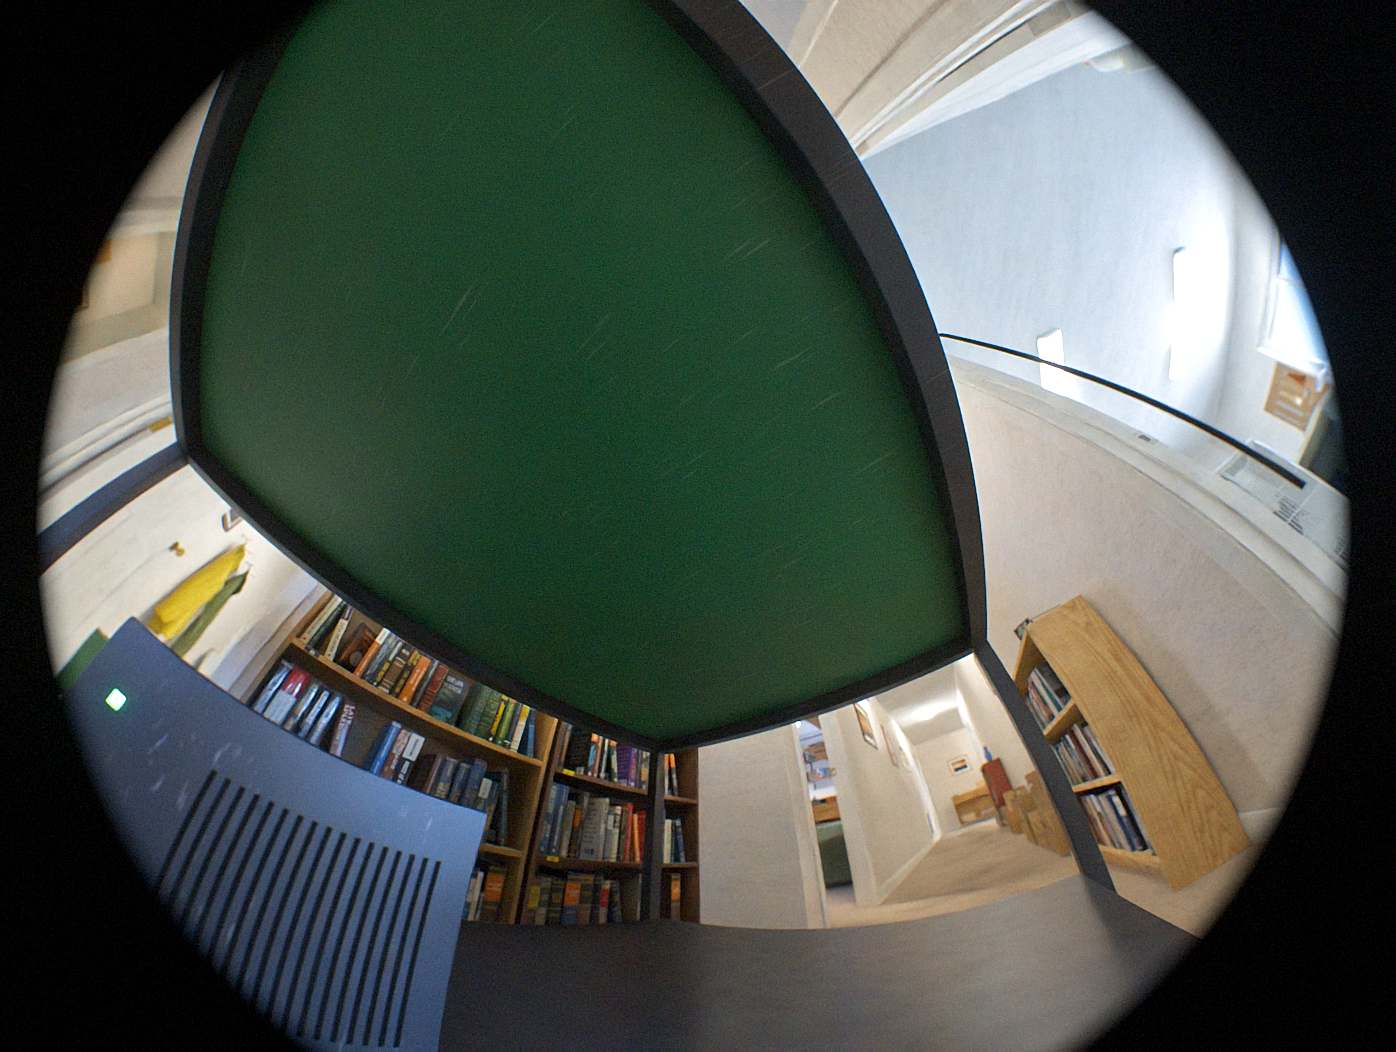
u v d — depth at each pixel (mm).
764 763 1372
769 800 1229
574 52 147
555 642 710
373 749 641
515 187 229
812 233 266
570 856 814
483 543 524
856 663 783
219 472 378
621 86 175
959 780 5977
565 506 478
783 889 915
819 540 519
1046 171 862
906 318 276
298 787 105
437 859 145
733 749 1518
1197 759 275
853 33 293
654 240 274
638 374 363
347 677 604
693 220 262
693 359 353
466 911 496
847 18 265
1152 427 1720
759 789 1292
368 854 114
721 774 1452
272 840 75
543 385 367
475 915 503
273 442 375
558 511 483
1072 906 177
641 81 173
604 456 428
